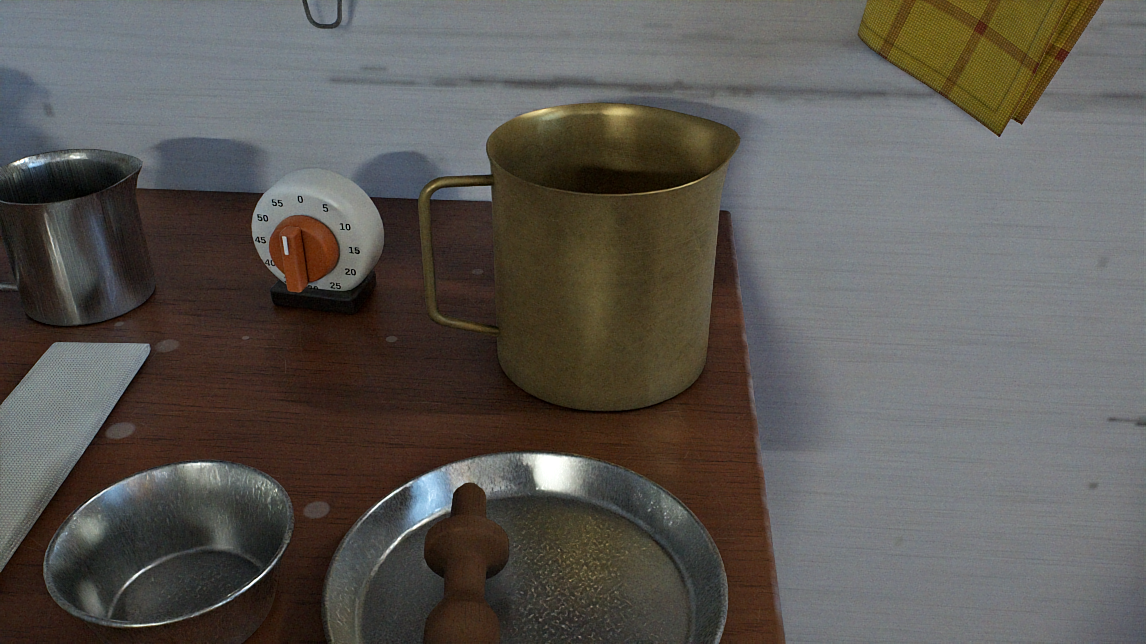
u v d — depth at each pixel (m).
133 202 0.582
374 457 0.485
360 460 0.483
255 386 0.533
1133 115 0.667
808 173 0.704
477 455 0.487
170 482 0.420
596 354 0.497
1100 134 0.675
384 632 0.394
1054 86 0.661
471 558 0.393
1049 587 0.884
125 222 0.574
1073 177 0.692
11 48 0.696
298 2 0.667
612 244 0.466
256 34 0.680
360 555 0.416
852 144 0.691
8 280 0.623
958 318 0.754
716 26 0.656
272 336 0.573
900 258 0.732
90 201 0.550
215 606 0.356
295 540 0.438
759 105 0.681
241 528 0.425
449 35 0.671
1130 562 0.863
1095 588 0.881
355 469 0.478
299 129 0.713
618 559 0.428
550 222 0.467
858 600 0.908
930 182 0.701
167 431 0.501
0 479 0.458
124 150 0.730
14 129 0.727
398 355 0.558
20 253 0.558
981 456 0.817
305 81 0.694
